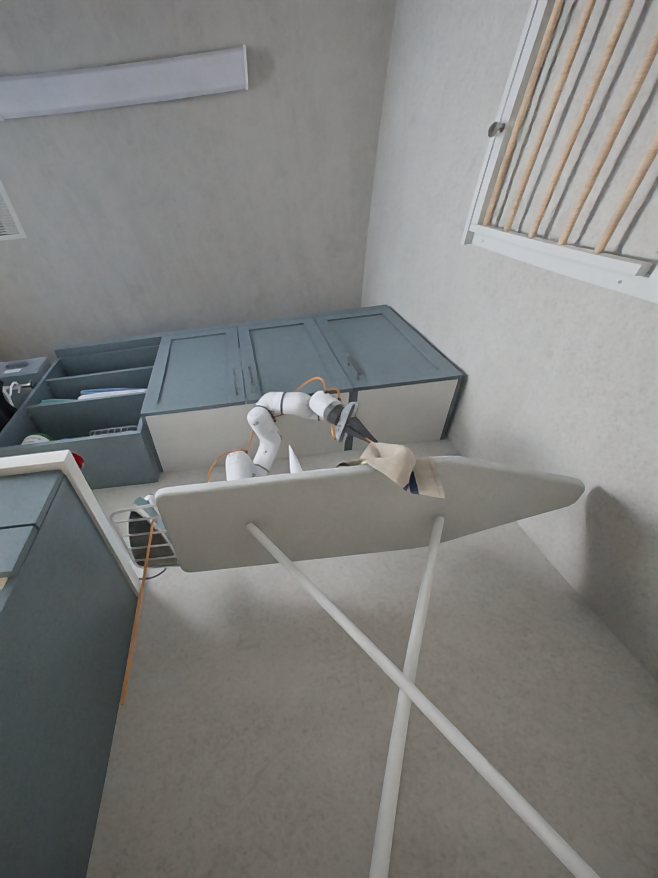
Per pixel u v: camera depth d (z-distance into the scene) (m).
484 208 1.183
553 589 1.074
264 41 1.731
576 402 0.980
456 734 0.593
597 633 0.983
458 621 1.030
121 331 2.542
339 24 1.716
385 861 0.548
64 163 1.959
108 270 2.291
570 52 0.888
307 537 1.016
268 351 1.760
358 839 0.752
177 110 1.851
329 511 0.950
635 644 0.932
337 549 1.060
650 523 0.852
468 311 1.366
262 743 0.871
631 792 0.776
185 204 2.094
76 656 0.782
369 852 0.739
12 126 1.868
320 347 1.716
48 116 1.849
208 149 1.948
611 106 0.849
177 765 0.860
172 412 1.446
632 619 0.927
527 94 1.002
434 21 1.432
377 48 1.768
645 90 0.788
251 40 1.727
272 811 0.790
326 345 1.725
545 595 1.063
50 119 1.856
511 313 1.161
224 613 1.117
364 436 1.079
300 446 1.590
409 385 1.422
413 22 1.568
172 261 2.277
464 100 1.293
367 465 0.881
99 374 1.890
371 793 0.795
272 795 0.807
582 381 0.957
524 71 1.003
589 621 1.005
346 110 1.886
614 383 0.883
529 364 1.114
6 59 1.737
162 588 1.204
